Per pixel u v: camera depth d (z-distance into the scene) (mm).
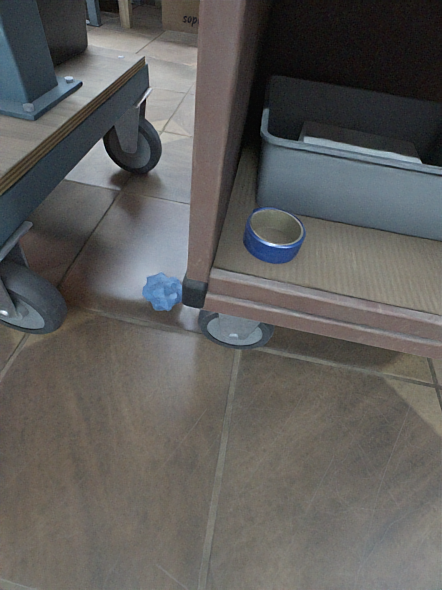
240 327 360
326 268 309
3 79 331
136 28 1412
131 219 570
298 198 336
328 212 345
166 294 423
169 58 1185
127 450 332
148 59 1152
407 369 429
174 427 352
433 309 289
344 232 348
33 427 336
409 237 355
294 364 418
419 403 399
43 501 296
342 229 352
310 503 318
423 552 300
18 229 305
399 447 362
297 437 358
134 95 510
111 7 1627
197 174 187
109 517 294
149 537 287
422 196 308
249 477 327
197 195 199
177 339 424
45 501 296
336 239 339
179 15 1400
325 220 359
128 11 1344
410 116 411
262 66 469
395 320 259
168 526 294
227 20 127
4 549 271
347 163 292
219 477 327
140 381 381
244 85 212
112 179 643
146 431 346
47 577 263
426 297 298
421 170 281
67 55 457
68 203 580
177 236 553
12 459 315
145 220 572
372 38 420
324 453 350
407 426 379
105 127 436
